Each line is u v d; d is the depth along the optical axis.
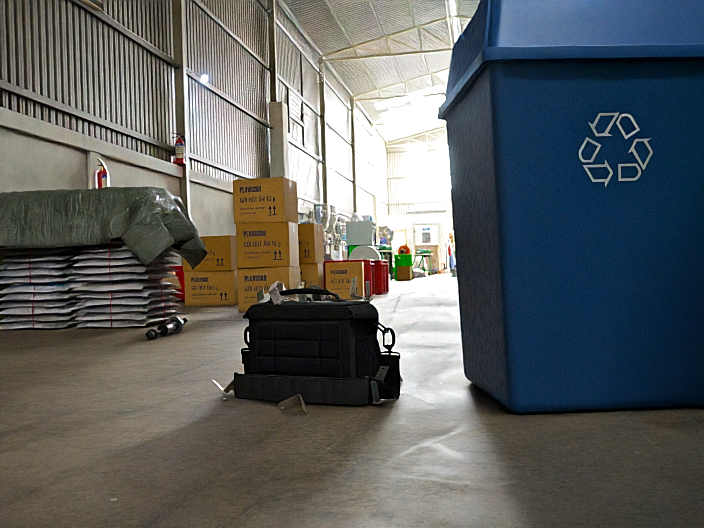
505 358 1.331
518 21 1.310
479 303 1.519
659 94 1.319
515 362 1.316
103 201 3.856
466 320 1.663
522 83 1.301
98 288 3.920
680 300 1.331
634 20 1.322
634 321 1.327
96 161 8.145
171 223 3.937
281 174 15.243
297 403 1.434
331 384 1.479
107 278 3.895
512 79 1.300
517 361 1.316
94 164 8.101
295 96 17.620
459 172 1.641
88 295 3.951
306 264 6.164
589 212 1.317
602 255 1.320
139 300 3.900
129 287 3.868
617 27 1.318
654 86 1.318
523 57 1.282
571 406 1.326
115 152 8.550
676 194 1.326
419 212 28.828
